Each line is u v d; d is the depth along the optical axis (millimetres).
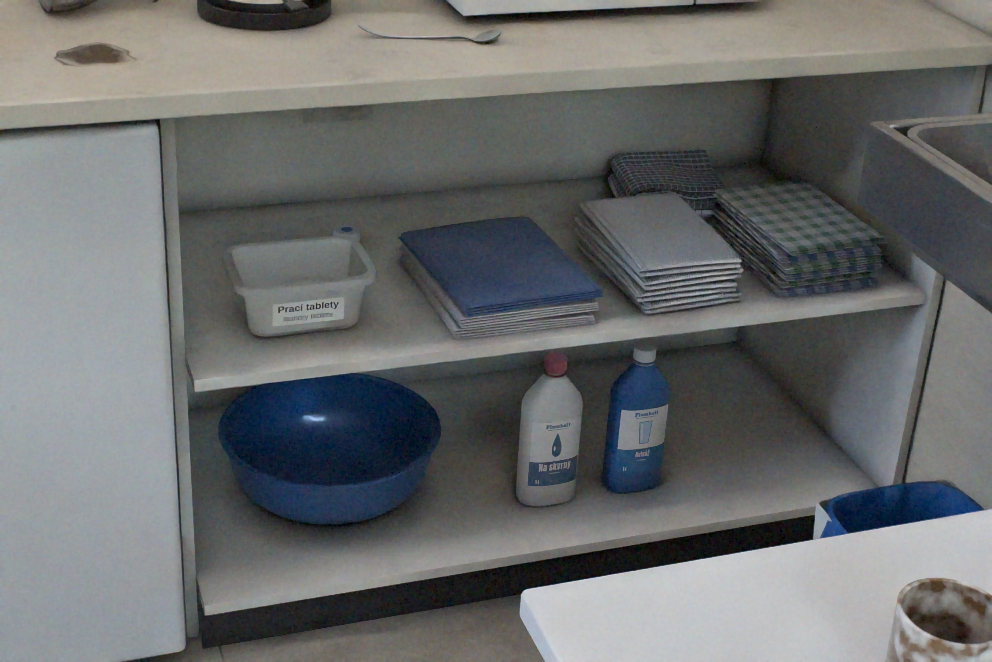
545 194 2656
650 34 2112
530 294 2191
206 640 2291
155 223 1906
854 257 2362
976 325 2319
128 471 2055
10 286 1882
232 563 2303
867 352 2568
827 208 2453
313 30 2050
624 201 2445
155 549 2125
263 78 1870
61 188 1847
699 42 2092
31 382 1950
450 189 2653
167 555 2136
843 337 2635
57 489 2032
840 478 2596
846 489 2567
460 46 2021
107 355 1967
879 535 1366
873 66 2114
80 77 1840
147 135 1851
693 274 2269
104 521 2078
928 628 1193
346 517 2332
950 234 1800
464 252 2300
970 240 1765
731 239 2467
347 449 2570
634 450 2483
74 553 2086
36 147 1814
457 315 2167
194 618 2302
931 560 1337
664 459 2620
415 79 1902
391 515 2434
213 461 2543
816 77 2625
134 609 2160
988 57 2170
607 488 2526
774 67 2062
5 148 1802
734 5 2262
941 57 2144
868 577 1310
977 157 1970
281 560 2316
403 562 2327
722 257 2278
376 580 2292
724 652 1214
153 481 2075
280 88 1850
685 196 2557
